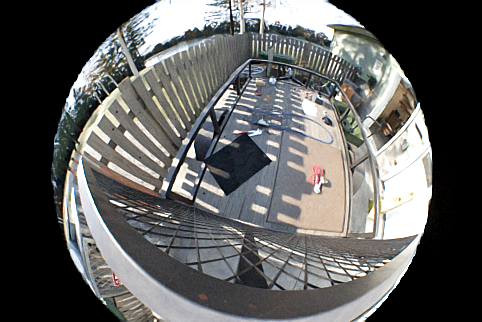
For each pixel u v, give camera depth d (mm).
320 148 880
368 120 1527
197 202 762
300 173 802
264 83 1240
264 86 1270
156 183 999
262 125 984
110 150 436
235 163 843
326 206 700
